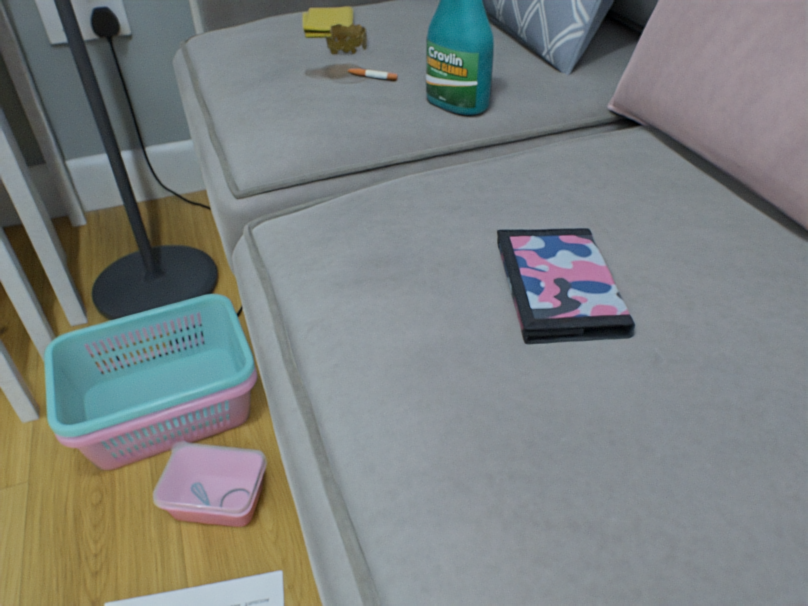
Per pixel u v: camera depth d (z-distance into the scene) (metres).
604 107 0.801
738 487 0.382
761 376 0.447
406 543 0.374
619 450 0.402
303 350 0.500
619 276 0.531
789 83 0.530
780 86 0.537
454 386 0.445
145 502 0.902
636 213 0.600
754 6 0.557
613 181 0.644
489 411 0.427
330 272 0.556
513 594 0.342
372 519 0.391
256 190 0.695
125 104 1.372
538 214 0.602
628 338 0.476
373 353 0.480
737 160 0.595
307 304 0.533
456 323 0.491
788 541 0.357
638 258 0.549
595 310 0.477
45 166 1.385
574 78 0.842
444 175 0.661
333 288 0.538
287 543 0.853
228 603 0.793
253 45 0.953
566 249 0.534
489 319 0.494
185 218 1.441
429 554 0.366
